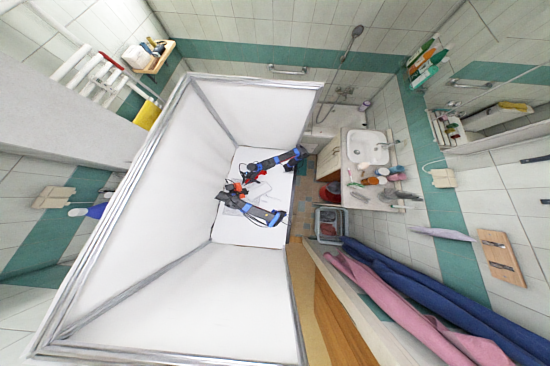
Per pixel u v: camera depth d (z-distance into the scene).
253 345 0.305
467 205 0.616
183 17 0.922
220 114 0.754
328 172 1.353
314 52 1.065
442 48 0.826
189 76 0.498
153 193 0.453
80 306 0.310
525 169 0.485
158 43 0.922
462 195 0.638
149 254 0.477
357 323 0.524
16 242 0.542
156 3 0.865
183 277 0.520
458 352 0.327
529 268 0.450
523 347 0.370
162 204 0.498
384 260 0.822
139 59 0.803
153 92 0.938
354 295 0.620
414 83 0.871
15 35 0.479
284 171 1.084
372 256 0.907
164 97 1.081
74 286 0.279
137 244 0.425
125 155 0.638
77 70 0.629
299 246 1.567
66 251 0.680
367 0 0.774
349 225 1.521
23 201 0.543
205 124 0.686
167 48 0.911
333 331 0.929
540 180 0.454
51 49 0.554
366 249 0.977
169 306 0.383
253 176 0.749
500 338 0.380
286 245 1.568
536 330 0.423
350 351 0.740
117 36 0.747
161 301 0.397
